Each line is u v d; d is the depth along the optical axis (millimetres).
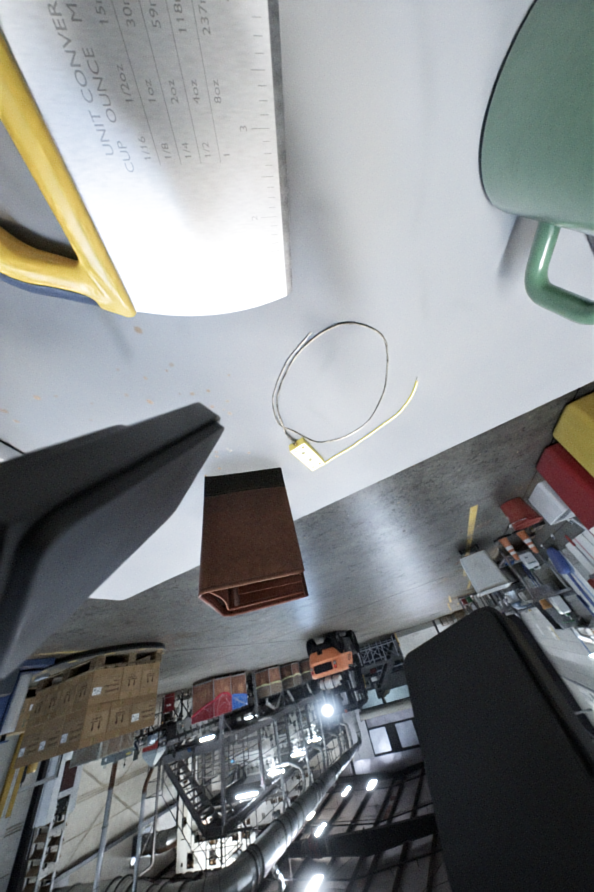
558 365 253
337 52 95
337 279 151
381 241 142
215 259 125
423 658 70
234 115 96
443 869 10526
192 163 101
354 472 311
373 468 315
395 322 179
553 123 92
